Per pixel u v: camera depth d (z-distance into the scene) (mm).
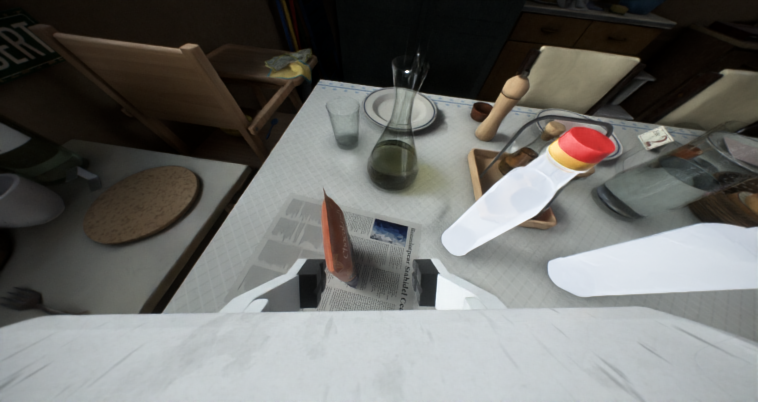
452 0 1097
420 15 1174
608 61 543
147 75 424
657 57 1540
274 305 73
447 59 1349
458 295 77
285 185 402
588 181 465
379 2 1148
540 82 603
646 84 1584
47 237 343
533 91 627
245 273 301
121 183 403
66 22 471
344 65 1486
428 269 90
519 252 350
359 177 427
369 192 405
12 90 417
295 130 505
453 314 52
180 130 757
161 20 650
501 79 1520
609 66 549
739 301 324
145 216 365
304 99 1627
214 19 825
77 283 306
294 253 323
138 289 306
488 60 1323
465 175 451
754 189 428
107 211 366
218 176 442
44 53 438
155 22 635
